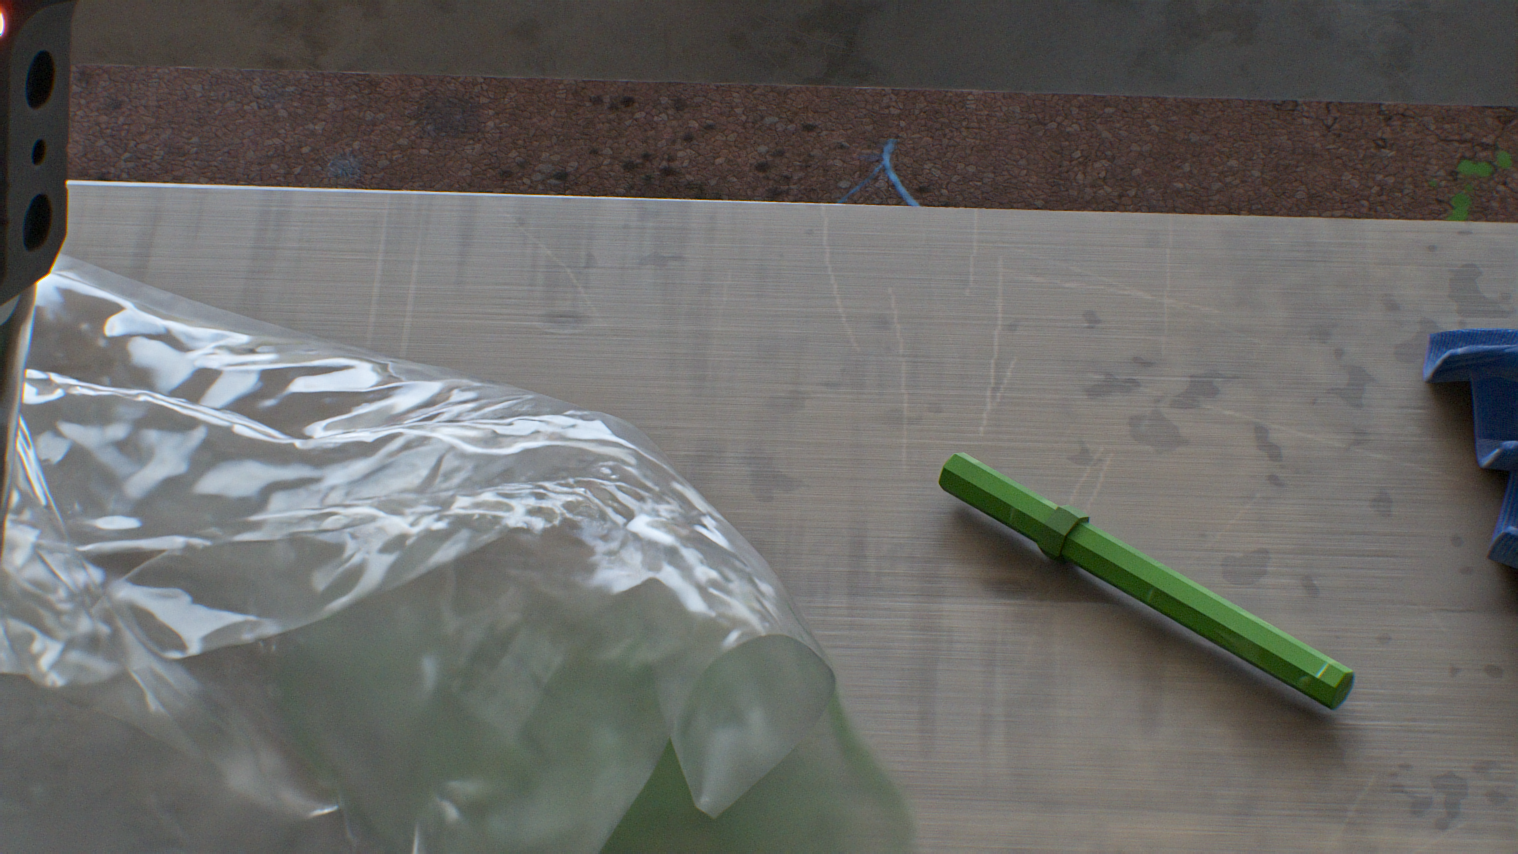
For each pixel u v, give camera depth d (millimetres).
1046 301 725
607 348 719
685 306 725
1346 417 707
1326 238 734
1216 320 722
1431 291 726
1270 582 683
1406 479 698
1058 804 654
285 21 1010
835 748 662
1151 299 725
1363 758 660
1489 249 732
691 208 740
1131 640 676
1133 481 698
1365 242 733
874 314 723
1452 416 707
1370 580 683
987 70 1009
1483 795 655
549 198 742
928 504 695
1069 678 671
